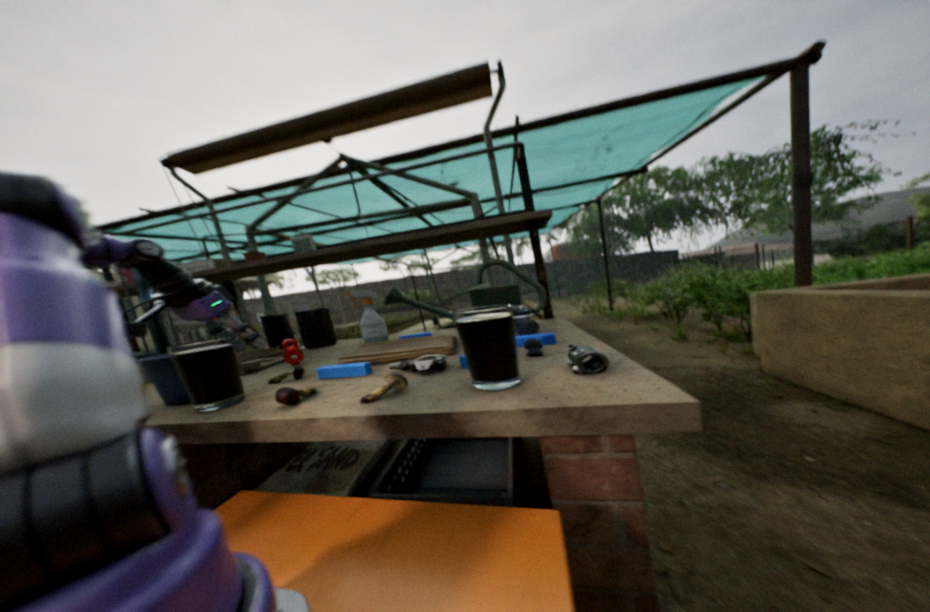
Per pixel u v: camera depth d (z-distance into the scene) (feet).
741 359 7.151
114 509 0.402
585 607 1.324
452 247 40.318
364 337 3.156
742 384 5.746
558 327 2.588
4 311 0.448
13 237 0.538
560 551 0.852
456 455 2.773
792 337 5.292
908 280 5.142
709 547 2.554
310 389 1.453
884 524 2.556
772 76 6.040
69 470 0.405
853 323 4.290
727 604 2.113
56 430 0.414
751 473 3.363
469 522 1.003
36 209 0.577
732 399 5.177
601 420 0.943
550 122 6.437
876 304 3.975
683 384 6.106
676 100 6.513
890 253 11.553
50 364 0.439
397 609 0.749
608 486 1.205
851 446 3.600
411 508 1.105
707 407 5.018
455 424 1.045
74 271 0.554
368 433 1.119
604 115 6.708
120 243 1.149
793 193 6.008
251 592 0.566
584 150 8.748
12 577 0.347
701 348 8.502
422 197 11.742
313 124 5.511
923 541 2.373
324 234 16.592
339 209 11.465
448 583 0.800
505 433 1.014
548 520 0.968
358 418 1.116
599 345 1.738
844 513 2.713
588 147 8.556
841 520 2.651
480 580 0.797
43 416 0.411
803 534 2.562
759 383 5.689
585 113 6.284
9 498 0.367
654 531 2.775
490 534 0.942
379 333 3.155
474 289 2.746
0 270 0.475
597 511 1.233
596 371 1.228
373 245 2.827
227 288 6.453
